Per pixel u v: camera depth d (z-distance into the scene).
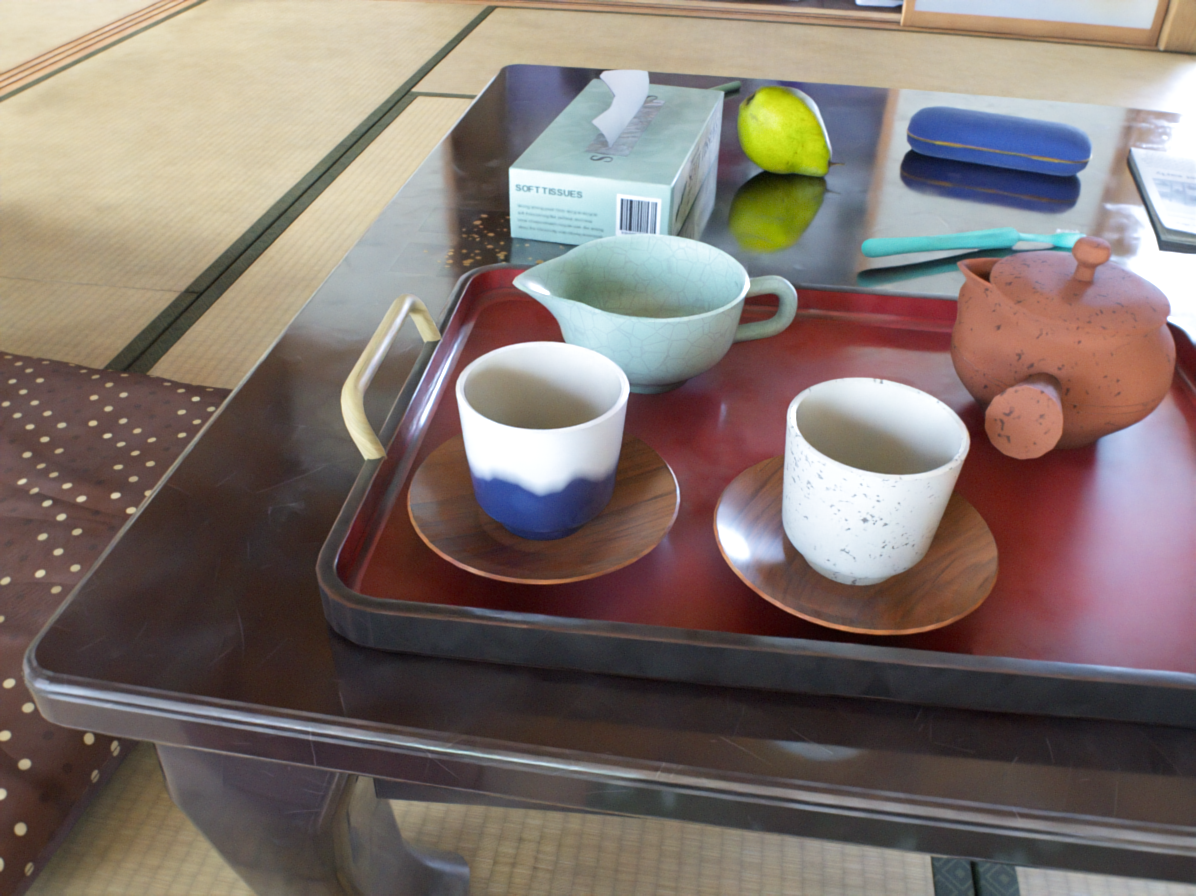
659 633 0.401
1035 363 0.502
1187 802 0.370
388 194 1.731
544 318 0.650
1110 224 0.814
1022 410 0.434
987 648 0.424
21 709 0.722
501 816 0.756
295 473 0.526
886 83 2.335
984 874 0.720
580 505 0.442
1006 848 0.372
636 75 0.841
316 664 0.421
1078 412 0.502
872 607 0.428
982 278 0.555
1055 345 0.500
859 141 0.961
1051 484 0.517
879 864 0.727
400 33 2.628
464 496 0.484
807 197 0.843
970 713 0.405
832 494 0.405
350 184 1.766
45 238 1.574
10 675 0.742
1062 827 0.364
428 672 0.418
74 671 0.414
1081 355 0.495
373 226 0.780
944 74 2.413
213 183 1.765
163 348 1.302
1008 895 0.707
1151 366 0.498
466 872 0.682
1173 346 0.516
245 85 2.242
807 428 0.449
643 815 0.394
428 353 0.573
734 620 0.435
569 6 2.905
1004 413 0.438
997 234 0.758
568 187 0.732
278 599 0.451
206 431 0.555
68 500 0.900
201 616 0.441
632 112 0.832
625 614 0.437
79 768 0.711
